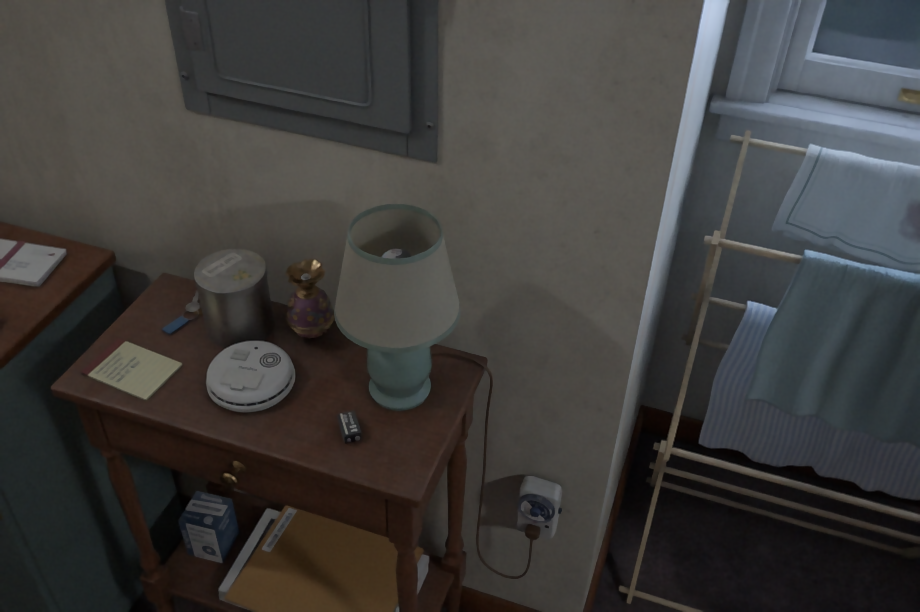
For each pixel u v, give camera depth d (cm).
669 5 104.0
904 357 139.7
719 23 148.2
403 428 133.4
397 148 128.6
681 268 205.4
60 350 154.8
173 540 208.6
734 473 230.0
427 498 138.7
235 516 181.4
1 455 147.1
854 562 211.2
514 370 148.9
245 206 146.6
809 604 202.7
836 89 175.1
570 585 181.0
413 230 128.3
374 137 128.8
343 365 143.0
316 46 121.4
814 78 175.2
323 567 174.5
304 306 139.9
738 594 204.1
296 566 174.5
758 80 171.7
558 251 130.9
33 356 148.8
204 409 135.3
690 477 194.9
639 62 109.4
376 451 130.0
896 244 162.1
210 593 174.5
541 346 143.6
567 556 175.4
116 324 148.8
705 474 229.6
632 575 207.0
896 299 132.6
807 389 147.4
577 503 164.5
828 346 140.9
